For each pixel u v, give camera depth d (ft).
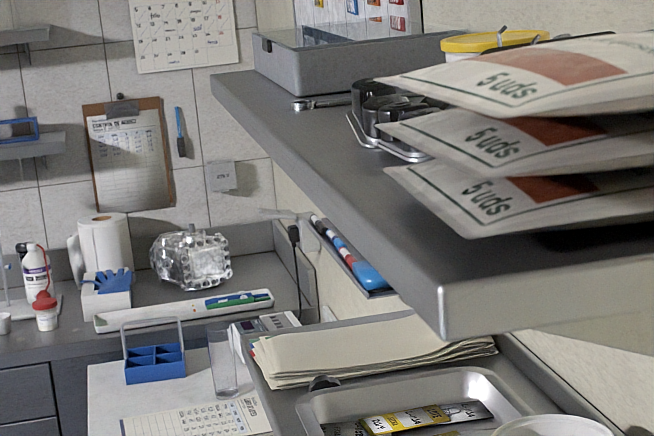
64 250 11.307
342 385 4.755
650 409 3.651
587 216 1.927
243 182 11.585
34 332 9.860
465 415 4.314
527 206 1.960
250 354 5.216
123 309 10.043
